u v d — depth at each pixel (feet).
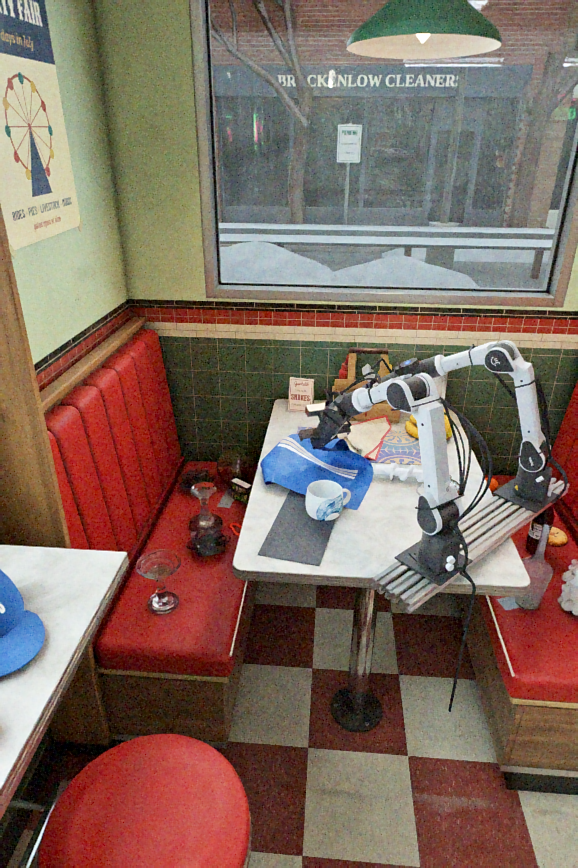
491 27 3.829
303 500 5.260
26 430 3.894
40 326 4.962
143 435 6.474
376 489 5.468
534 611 5.375
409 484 5.555
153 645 4.976
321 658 6.780
